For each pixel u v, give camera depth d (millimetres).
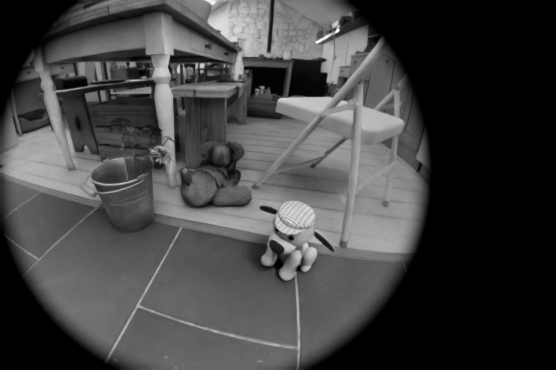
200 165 1157
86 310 422
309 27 5298
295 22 5344
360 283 487
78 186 933
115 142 1093
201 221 728
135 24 631
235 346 373
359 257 568
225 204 795
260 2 5337
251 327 409
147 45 633
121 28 648
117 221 640
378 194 886
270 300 466
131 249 606
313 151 1382
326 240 419
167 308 447
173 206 807
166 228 695
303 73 3697
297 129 1909
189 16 672
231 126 1971
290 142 1549
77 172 1065
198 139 1021
